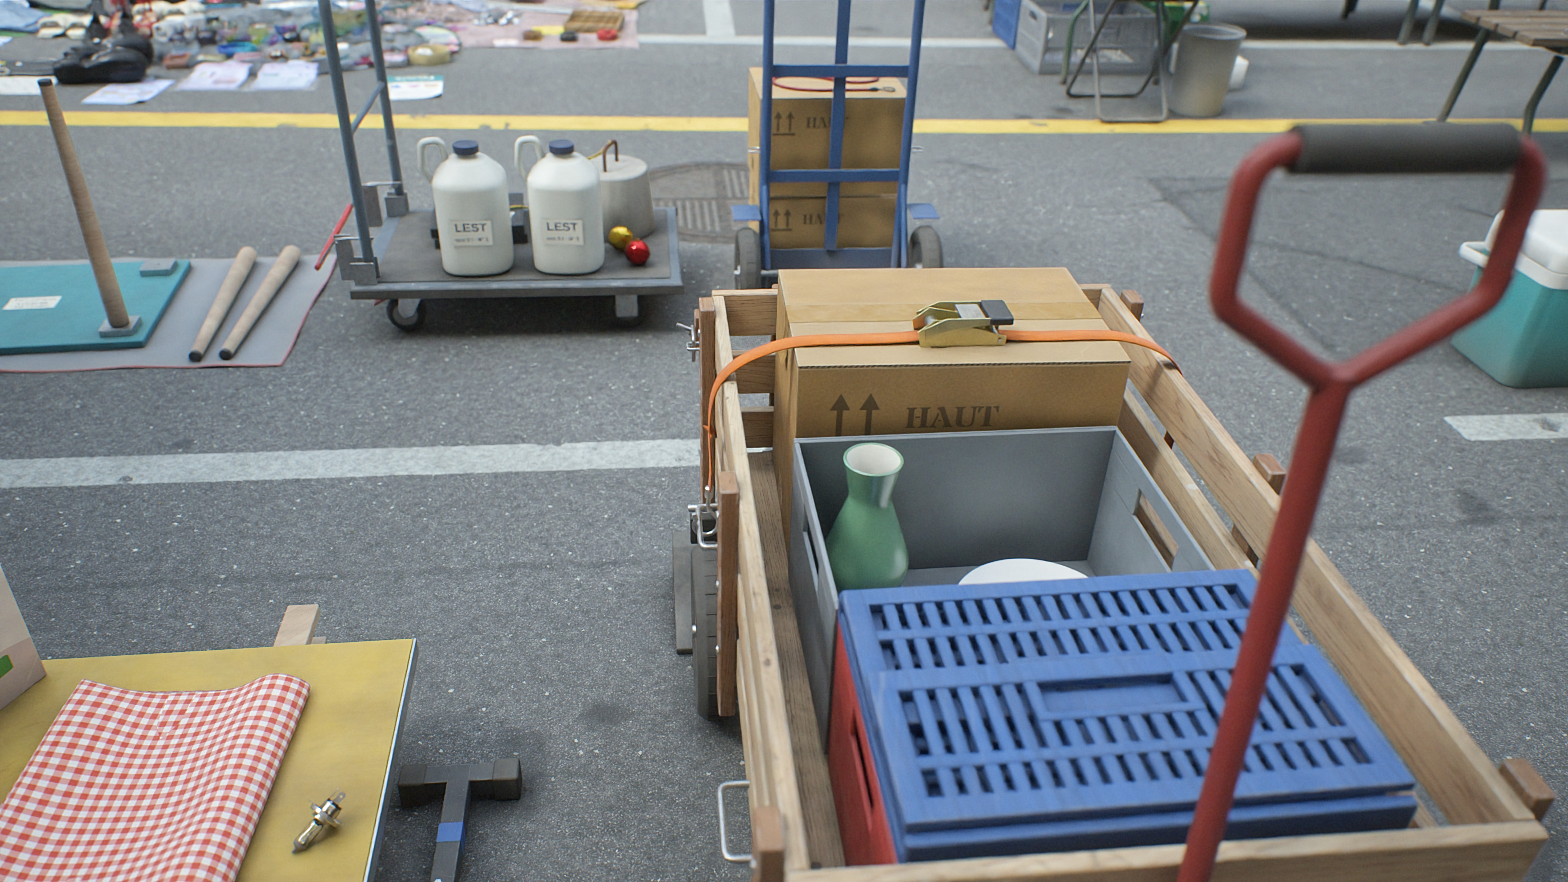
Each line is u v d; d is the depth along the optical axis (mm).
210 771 1352
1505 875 889
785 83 2836
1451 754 951
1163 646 1050
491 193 2572
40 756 1354
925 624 1096
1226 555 1319
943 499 1441
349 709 1481
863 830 1011
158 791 1348
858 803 1033
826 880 816
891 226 2945
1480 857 872
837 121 2751
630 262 2738
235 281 2861
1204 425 1362
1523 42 3759
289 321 2765
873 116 2785
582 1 5654
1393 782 889
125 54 4285
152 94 4230
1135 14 4973
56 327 2661
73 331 2647
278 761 1386
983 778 913
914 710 953
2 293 2797
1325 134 555
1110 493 1437
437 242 2789
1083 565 1515
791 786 885
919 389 1382
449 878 1444
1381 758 909
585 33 5145
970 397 1394
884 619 1074
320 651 1567
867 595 1073
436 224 2797
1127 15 5051
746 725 1194
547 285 2658
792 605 1458
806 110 2757
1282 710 955
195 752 1391
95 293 2812
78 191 2468
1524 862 882
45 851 1270
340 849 1303
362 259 2629
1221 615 1067
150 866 1242
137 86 4307
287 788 1372
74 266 2936
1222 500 1324
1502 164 568
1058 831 854
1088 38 4775
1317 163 558
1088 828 857
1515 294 2630
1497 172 574
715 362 1643
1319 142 554
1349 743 970
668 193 3551
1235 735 745
